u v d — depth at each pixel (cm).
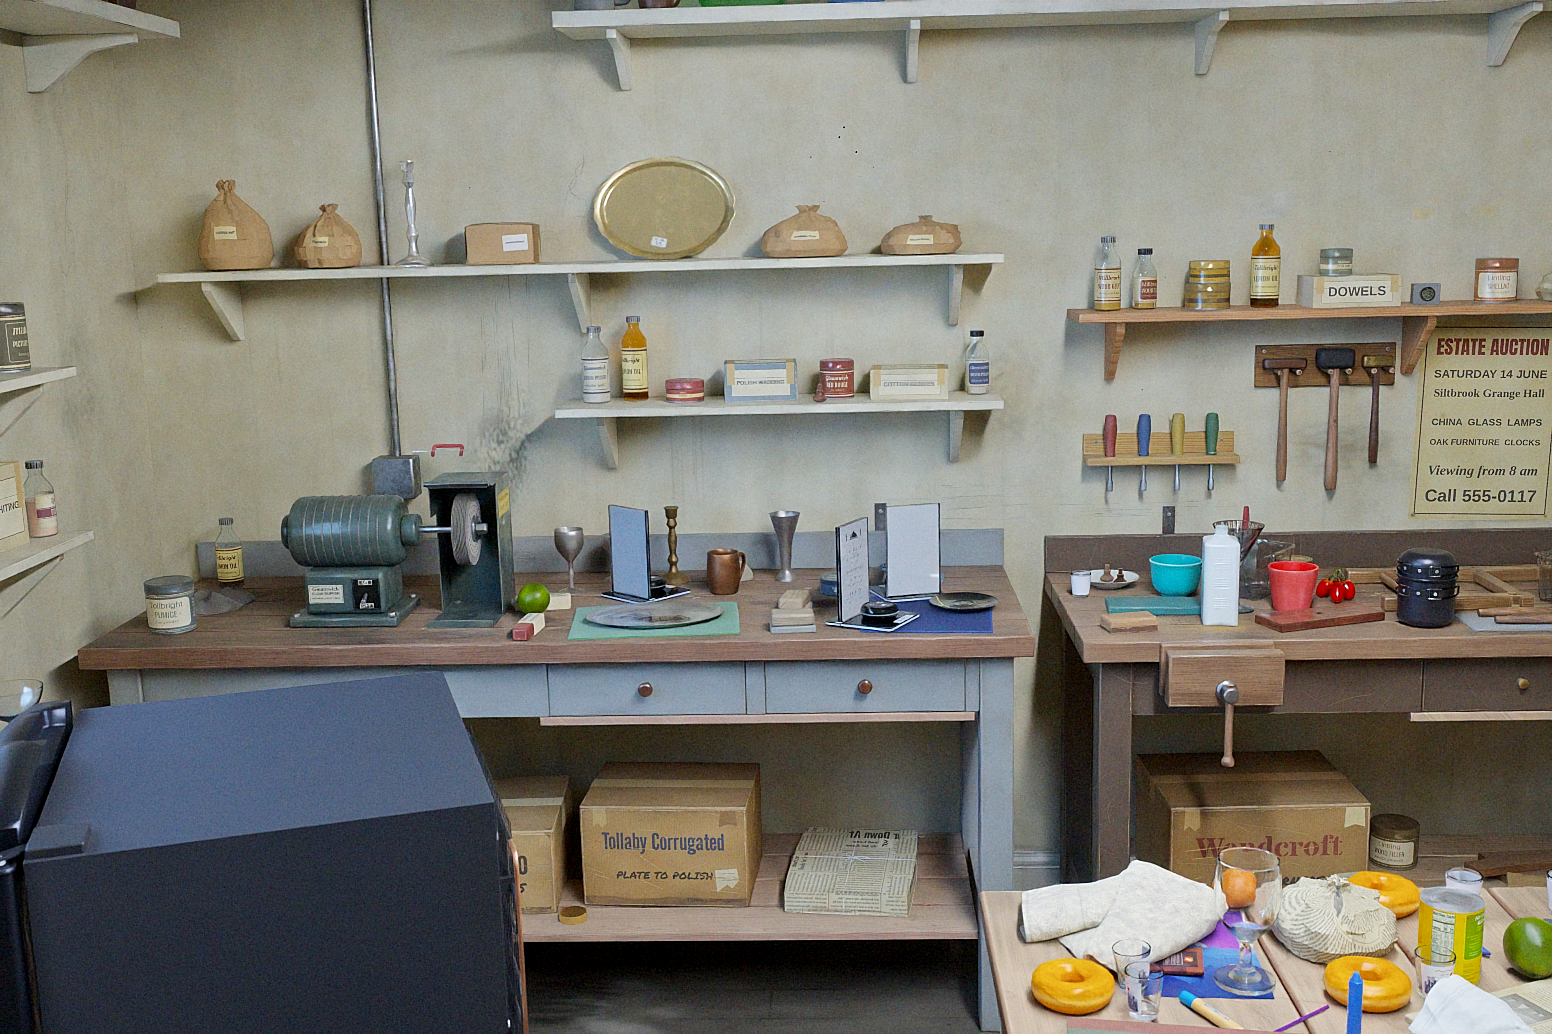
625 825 363.9
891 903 357.9
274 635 345.9
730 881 364.2
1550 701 336.0
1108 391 388.3
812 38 375.4
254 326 392.8
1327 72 372.7
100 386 373.0
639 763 391.3
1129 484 392.3
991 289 384.7
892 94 377.1
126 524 385.1
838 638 332.2
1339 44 371.4
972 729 395.8
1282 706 338.3
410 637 341.4
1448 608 334.4
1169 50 373.0
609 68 378.3
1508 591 354.8
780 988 373.3
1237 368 386.1
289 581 397.3
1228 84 374.0
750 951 392.2
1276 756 385.2
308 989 164.5
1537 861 374.3
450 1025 169.8
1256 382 385.0
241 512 401.7
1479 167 375.4
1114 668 337.0
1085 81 375.0
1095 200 380.0
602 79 378.8
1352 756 403.1
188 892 159.1
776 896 370.9
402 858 165.1
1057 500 393.7
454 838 166.4
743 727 407.4
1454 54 370.9
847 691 339.0
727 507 397.0
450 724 192.9
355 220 387.1
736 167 381.5
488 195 384.8
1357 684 336.8
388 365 390.4
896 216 382.3
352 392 395.0
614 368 391.5
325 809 166.1
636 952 393.2
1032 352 387.2
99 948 157.4
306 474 399.2
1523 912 221.3
